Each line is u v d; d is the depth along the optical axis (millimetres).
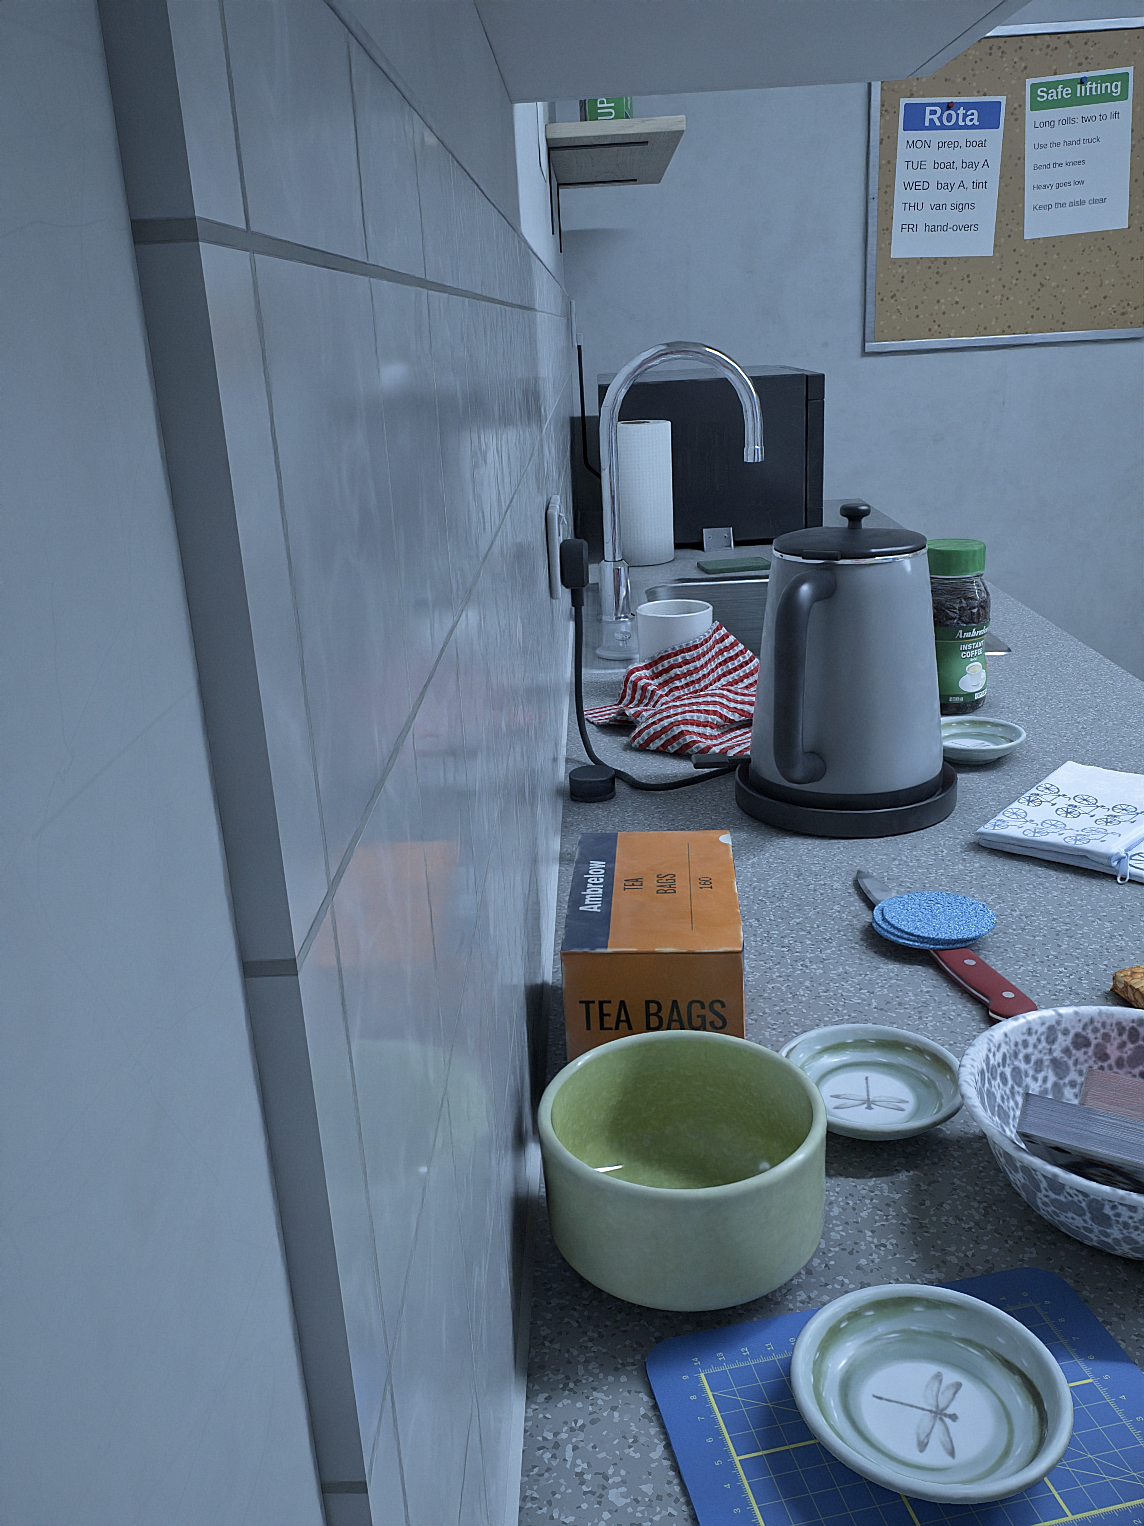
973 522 2828
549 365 1351
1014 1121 600
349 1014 221
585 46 791
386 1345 241
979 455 2781
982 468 2790
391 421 294
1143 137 2564
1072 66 2525
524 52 799
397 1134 262
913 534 984
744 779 1071
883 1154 616
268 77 192
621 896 676
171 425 162
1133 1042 613
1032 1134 516
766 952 818
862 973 785
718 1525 428
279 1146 197
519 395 794
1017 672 1404
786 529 2246
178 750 163
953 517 2825
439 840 344
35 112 128
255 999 188
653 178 2394
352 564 241
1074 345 2703
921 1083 654
